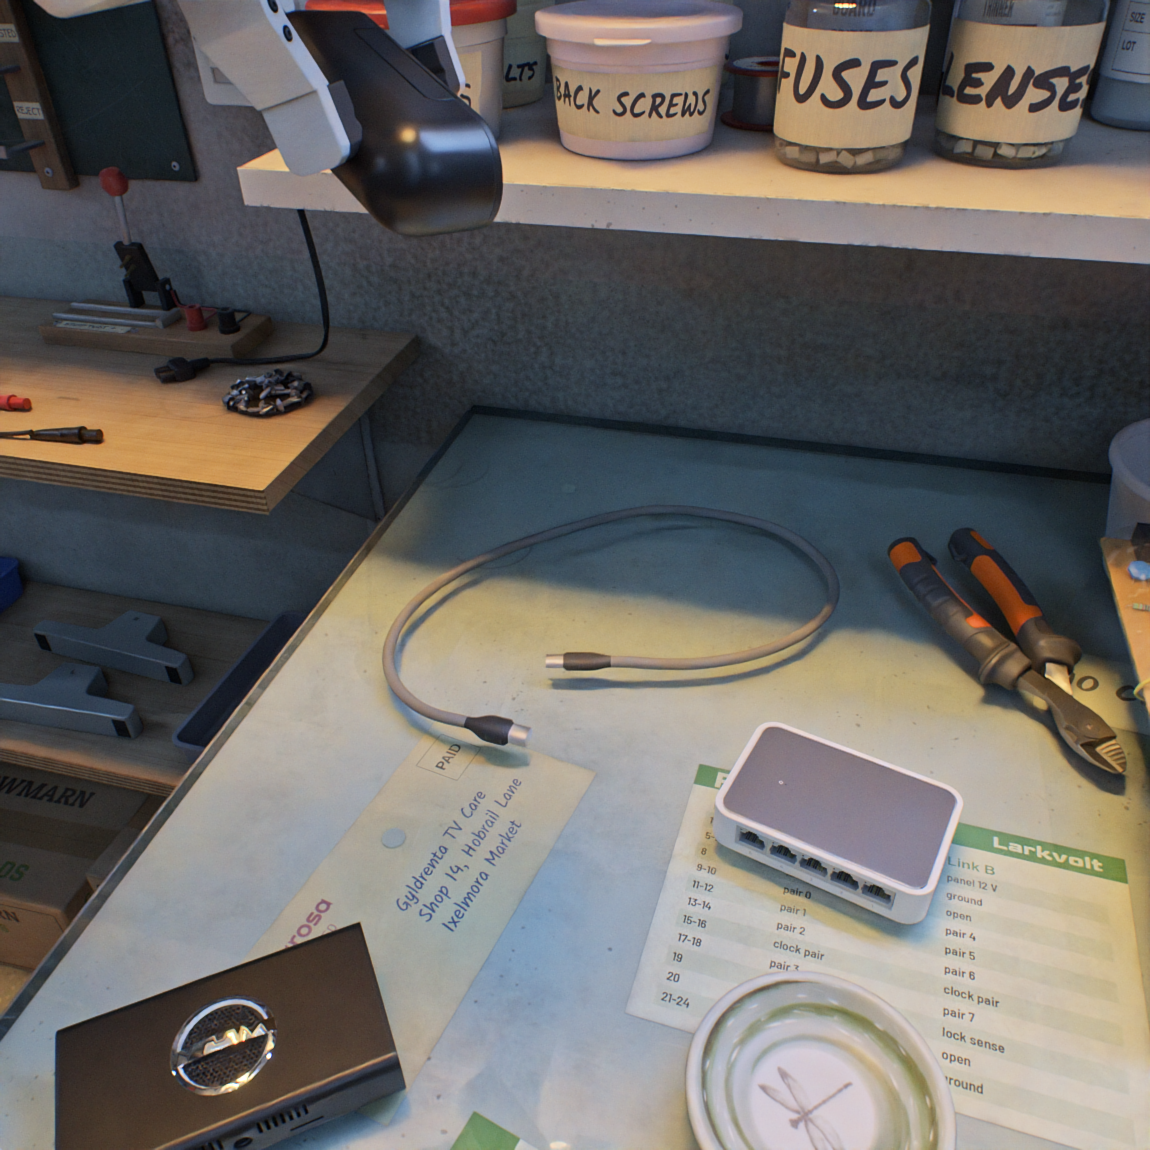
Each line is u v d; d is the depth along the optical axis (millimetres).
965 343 714
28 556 1141
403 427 891
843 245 696
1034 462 753
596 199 472
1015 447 750
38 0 195
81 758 931
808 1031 386
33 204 855
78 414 718
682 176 482
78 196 838
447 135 257
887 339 727
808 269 713
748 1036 383
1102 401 713
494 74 521
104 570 1120
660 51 471
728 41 497
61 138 801
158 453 669
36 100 776
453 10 477
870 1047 379
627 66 476
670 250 731
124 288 882
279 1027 376
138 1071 364
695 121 503
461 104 269
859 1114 362
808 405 775
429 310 814
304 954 401
